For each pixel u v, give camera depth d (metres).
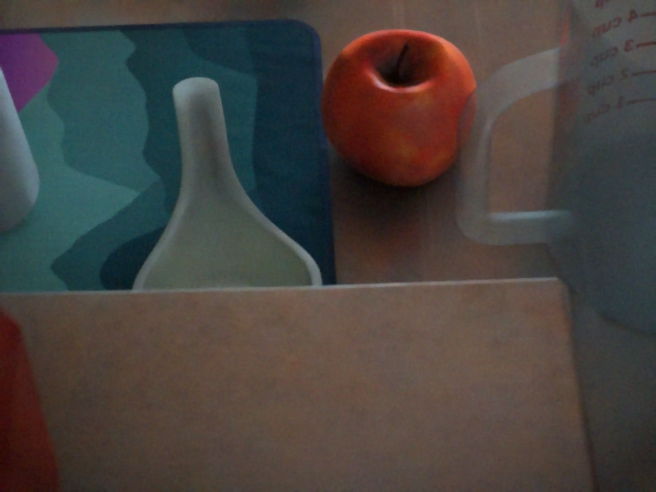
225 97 0.792
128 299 0.440
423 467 0.404
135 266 0.722
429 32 0.825
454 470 0.404
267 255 0.703
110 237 0.733
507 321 0.435
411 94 0.716
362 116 0.720
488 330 0.433
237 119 0.783
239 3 0.839
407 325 0.434
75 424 0.412
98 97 0.792
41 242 0.731
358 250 0.731
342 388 0.421
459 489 0.400
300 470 0.404
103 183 0.755
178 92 0.695
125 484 0.400
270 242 0.699
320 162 0.764
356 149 0.728
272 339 0.431
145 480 0.401
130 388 0.420
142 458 0.406
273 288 0.444
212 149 0.692
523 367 0.425
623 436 0.664
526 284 0.443
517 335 0.432
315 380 0.422
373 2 0.840
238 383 0.421
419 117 0.714
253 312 0.437
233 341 0.431
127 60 0.809
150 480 0.401
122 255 0.727
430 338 0.431
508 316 0.436
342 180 0.759
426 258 0.728
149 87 0.797
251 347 0.429
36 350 0.428
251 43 0.817
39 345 0.429
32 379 0.248
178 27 0.825
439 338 0.431
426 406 0.417
